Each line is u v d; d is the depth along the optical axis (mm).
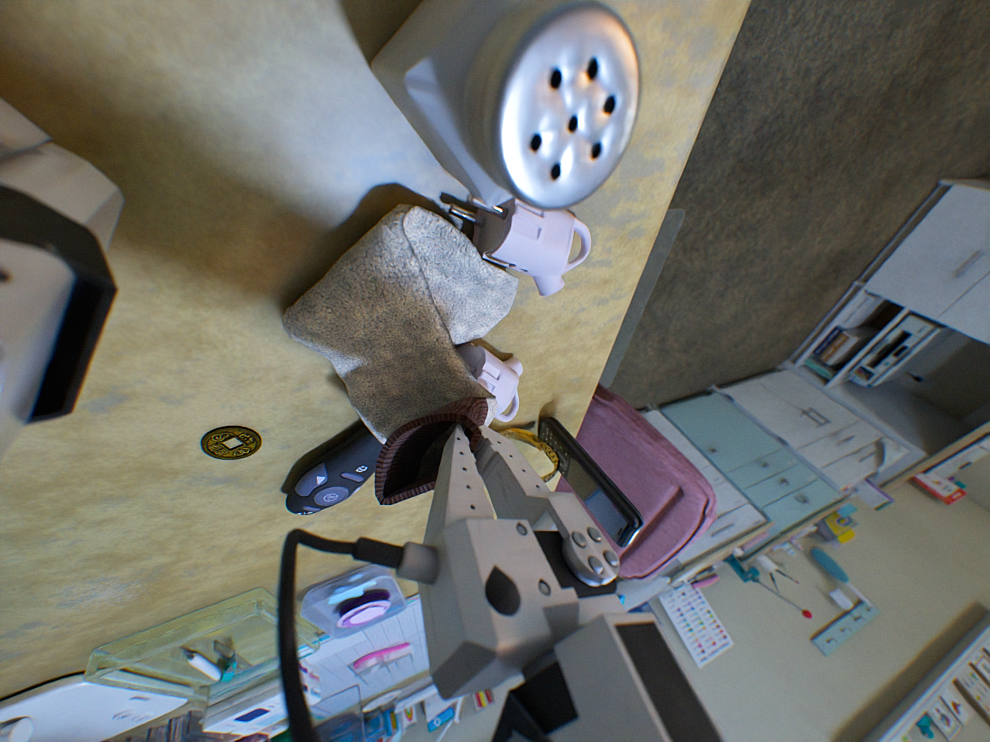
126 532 232
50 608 250
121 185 126
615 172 200
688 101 189
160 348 167
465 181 128
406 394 224
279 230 154
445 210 177
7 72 102
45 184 86
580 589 123
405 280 156
